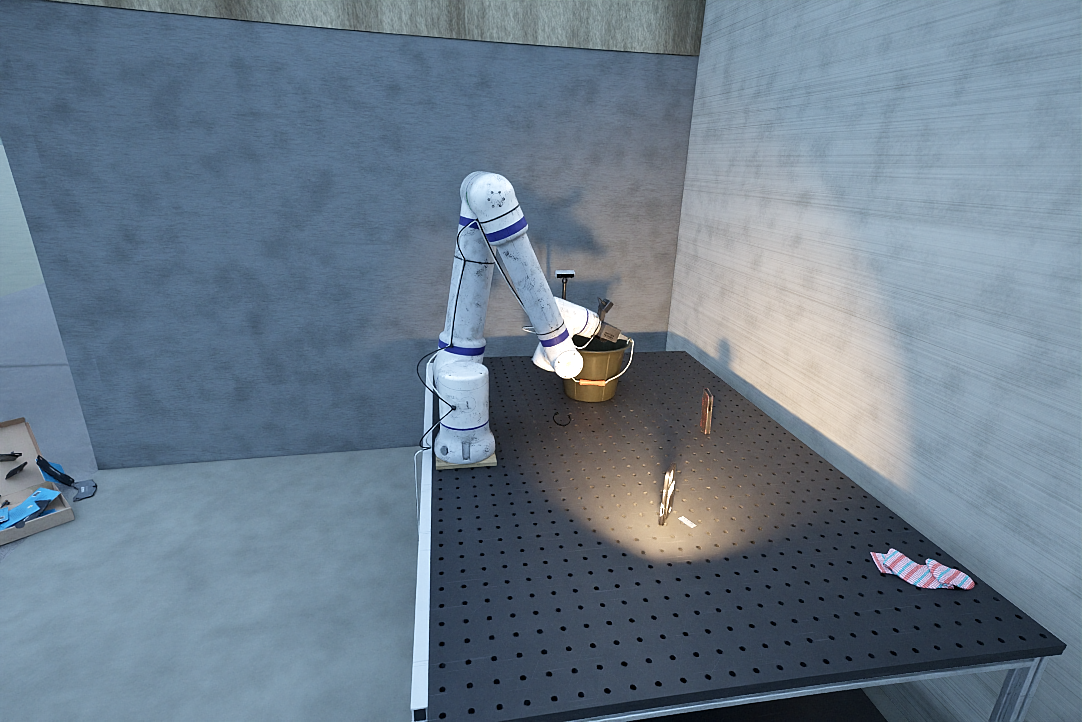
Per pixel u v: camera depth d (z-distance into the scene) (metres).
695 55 3.040
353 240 3.012
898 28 1.802
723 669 1.102
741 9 2.644
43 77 2.534
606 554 1.405
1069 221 1.356
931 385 1.727
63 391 4.143
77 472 3.140
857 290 1.999
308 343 3.150
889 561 1.390
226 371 3.113
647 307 3.495
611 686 1.058
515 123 2.976
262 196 2.855
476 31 2.793
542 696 1.034
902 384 1.830
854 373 2.029
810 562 1.405
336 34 2.687
